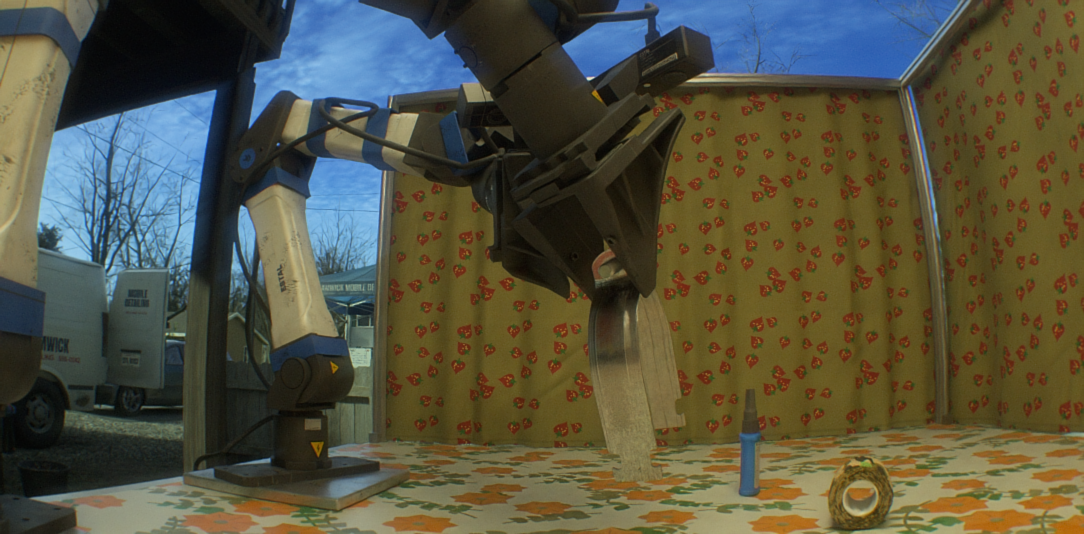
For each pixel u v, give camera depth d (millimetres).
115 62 2790
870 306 974
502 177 496
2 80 222
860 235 1005
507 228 484
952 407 871
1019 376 673
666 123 358
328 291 10019
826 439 895
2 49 223
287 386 574
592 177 320
